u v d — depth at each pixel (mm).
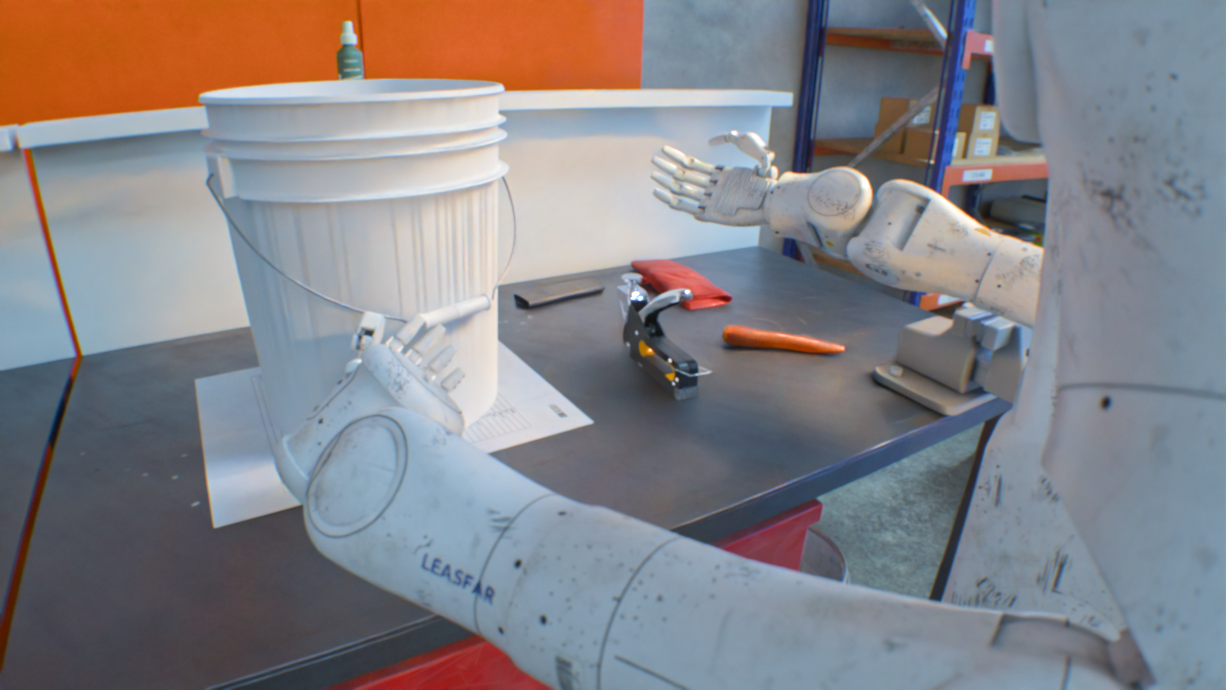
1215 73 157
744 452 726
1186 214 159
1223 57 156
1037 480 407
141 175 861
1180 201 161
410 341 667
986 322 748
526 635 264
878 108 2537
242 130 570
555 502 304
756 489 664
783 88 2268
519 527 288
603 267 1301
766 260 1383
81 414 750
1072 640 198
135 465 663
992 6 208
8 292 819
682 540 273
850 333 1038
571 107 1087
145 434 718
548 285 1207
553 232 1219
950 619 205
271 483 647
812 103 2324
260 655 458
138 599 496
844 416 800
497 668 607
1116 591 157
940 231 688
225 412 769
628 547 266
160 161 868
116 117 777
